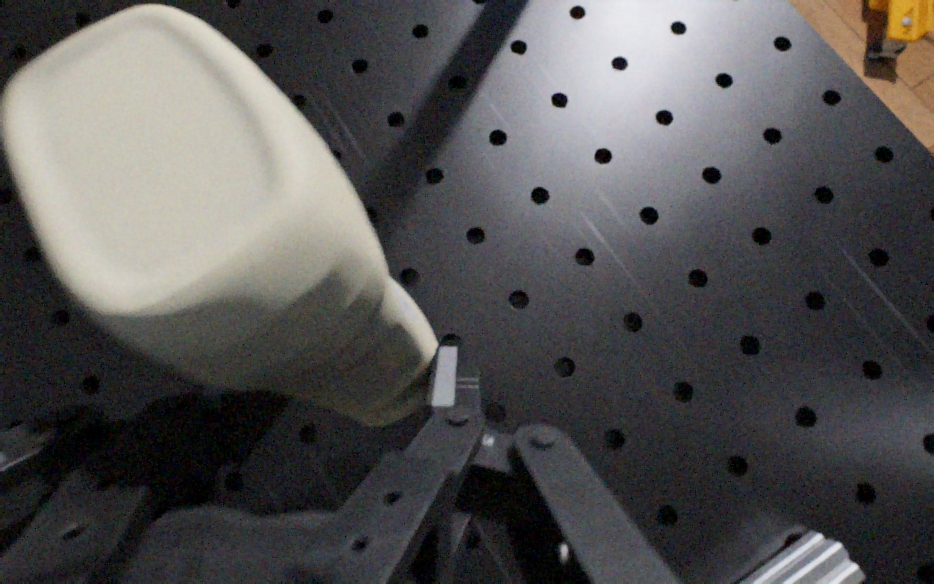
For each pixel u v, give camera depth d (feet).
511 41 0.963
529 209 0.889
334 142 0.930
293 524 0.218
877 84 3.495
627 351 0.831
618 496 0.784
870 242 0.856
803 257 0.854
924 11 3.168
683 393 0.851
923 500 0.768
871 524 0.763
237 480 0.846
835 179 0.882
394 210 0.897
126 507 0.195
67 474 0.274
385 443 0.812
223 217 0.182
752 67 0.934
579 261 0.906
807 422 0.816
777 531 0.766
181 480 0.254
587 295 0.853
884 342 0.820
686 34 0.953
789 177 0.885
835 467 0.782
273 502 0.799
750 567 0.756
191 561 0.192
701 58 0.941
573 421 0.810
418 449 0.270
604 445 0.800
